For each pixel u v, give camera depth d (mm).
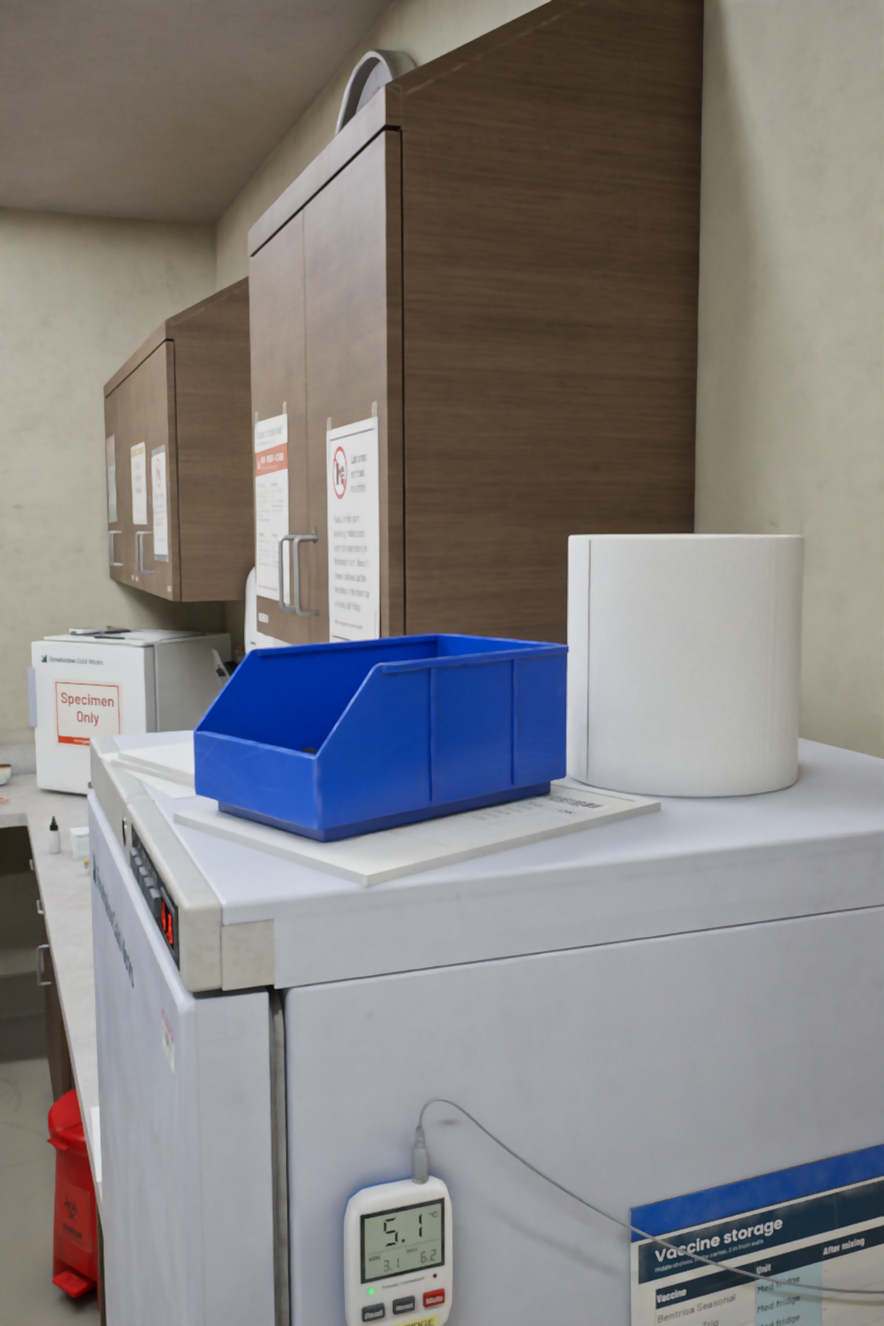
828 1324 876
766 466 1392
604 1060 788
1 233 4047
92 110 3120
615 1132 797
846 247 1250
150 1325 898
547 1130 778
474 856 776
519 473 1443
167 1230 780
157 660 3735
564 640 1487
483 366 1413
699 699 936
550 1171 782
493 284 1407
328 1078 721
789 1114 846
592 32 1418
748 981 822
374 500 1432
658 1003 798
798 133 1314
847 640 1275
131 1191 987
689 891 798
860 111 1222
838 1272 874
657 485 1510
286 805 793
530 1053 768
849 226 1245
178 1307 746
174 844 813
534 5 1891
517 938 756
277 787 799
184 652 3846
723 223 1449
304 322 1695
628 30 1434
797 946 834
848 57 1235
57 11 2520
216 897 699
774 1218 848
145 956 828
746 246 1409
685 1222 821
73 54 2750
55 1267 2789
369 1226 717
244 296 2921
